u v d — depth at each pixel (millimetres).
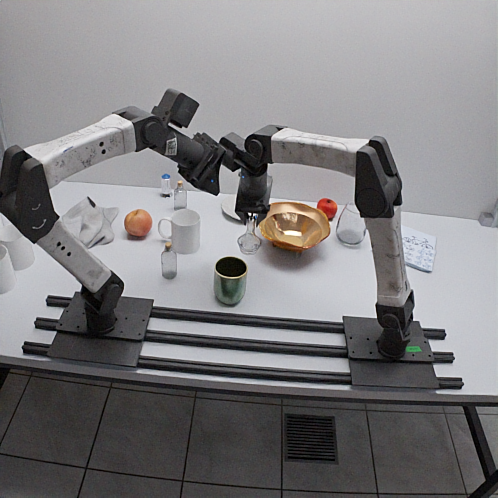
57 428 1528
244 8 1111
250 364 949
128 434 1545
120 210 1353
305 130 1325
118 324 955
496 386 941
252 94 1261
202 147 894
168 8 1115
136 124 736
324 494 1431
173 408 1649
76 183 1457
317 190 1454
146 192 1444
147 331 969
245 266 1055
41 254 1164
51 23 1139
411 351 961
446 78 1197
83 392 1660
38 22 1137
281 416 1662
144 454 1492
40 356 909
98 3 1107
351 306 1111
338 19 1117
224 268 1087
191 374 915
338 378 912
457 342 1040
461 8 1075
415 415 1699
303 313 1080
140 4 1109
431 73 1192
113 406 1628
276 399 1721
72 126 1338
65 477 1391
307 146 811
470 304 1150
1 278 1013
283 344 975
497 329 1083
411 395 924
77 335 932
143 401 1660
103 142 711
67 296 1054
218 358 954
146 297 1077
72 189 1426
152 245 1234
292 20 1126
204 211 1384
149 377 914
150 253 1206
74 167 690
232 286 1028
